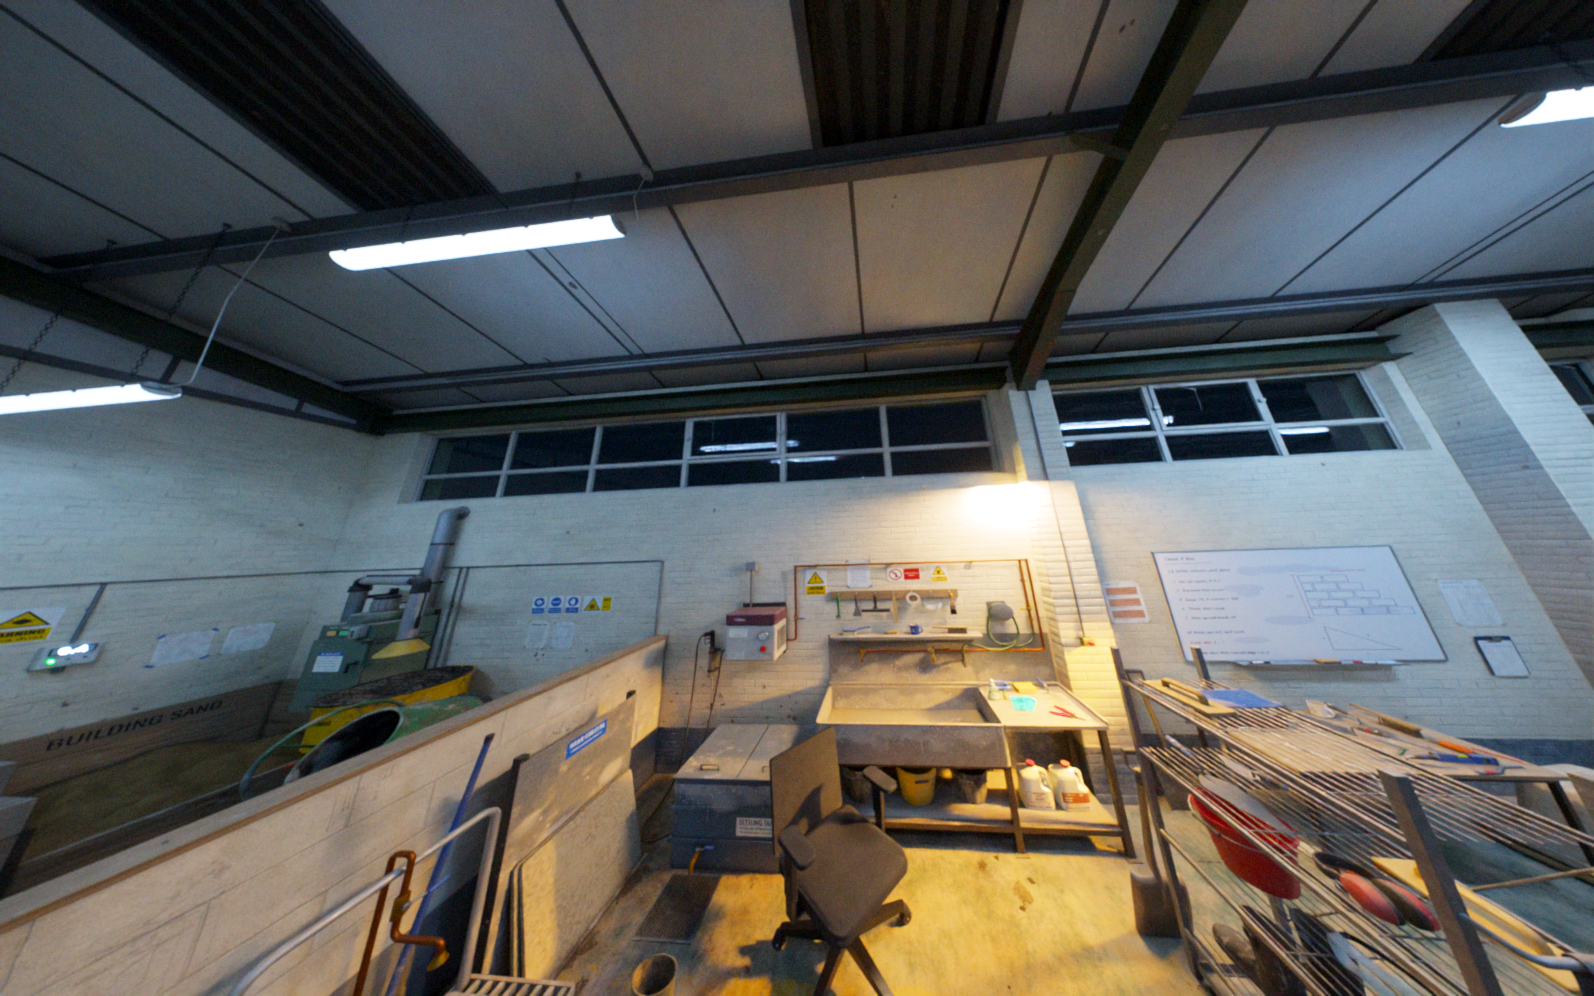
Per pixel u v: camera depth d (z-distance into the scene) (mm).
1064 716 1955
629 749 1969
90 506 2294
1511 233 2202
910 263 2328
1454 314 2530
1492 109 1643
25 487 2123
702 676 2643
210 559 2688
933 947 1363
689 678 2649
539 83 1510
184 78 1473
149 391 1645
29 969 689
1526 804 1693
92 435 2316
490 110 1588
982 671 2451
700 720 2558
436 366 3204
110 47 1395
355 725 1642
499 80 1499
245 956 912
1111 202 1719
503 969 1282
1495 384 2364
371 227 2015
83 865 1851
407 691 2387
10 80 1475
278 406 3018
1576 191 1983
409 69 1465
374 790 1158
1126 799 2052
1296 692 2247
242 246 2071
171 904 826
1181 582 2483
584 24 1361
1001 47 1431
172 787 2207
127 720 2337
